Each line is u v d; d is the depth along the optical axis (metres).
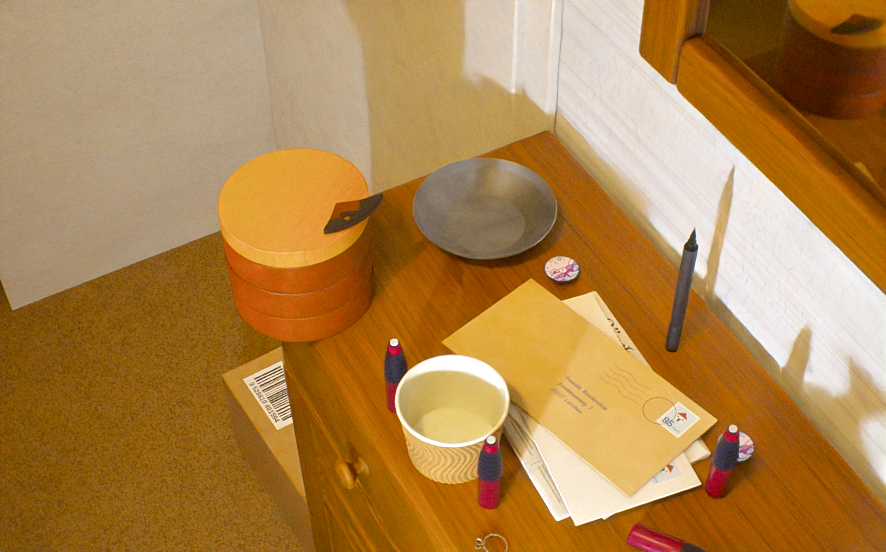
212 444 2.155
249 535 2.035
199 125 2.290
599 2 1.175
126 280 2.407
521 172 1.253
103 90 2.132
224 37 2.186
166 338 2.311
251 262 1.077
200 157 2.342
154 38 2.113
